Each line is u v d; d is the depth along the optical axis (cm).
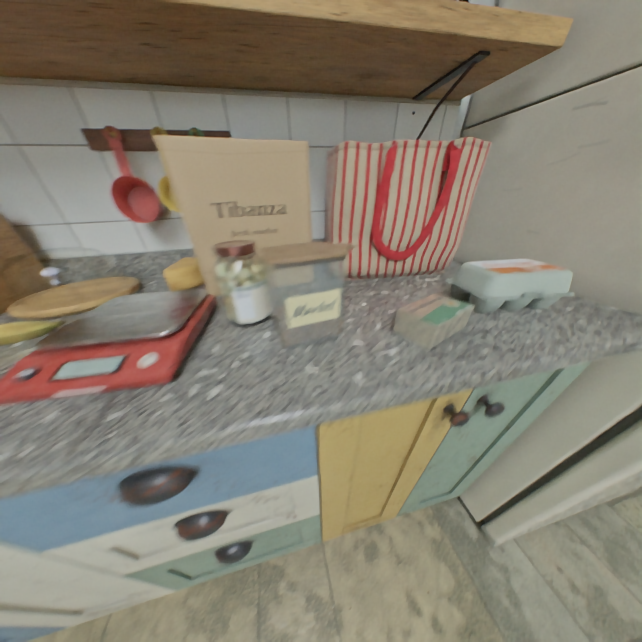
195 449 19.2
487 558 70.8
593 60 35.6
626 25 32.1
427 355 26.6
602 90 35.2
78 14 27.0
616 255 36.3
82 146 45.3
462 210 46.1
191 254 60.0
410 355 26.7
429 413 35.8
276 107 48.7
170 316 29.9
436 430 40.0
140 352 24.8
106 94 42.2
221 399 21.7
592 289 39.6
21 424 20.0
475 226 59.7
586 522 77.6
